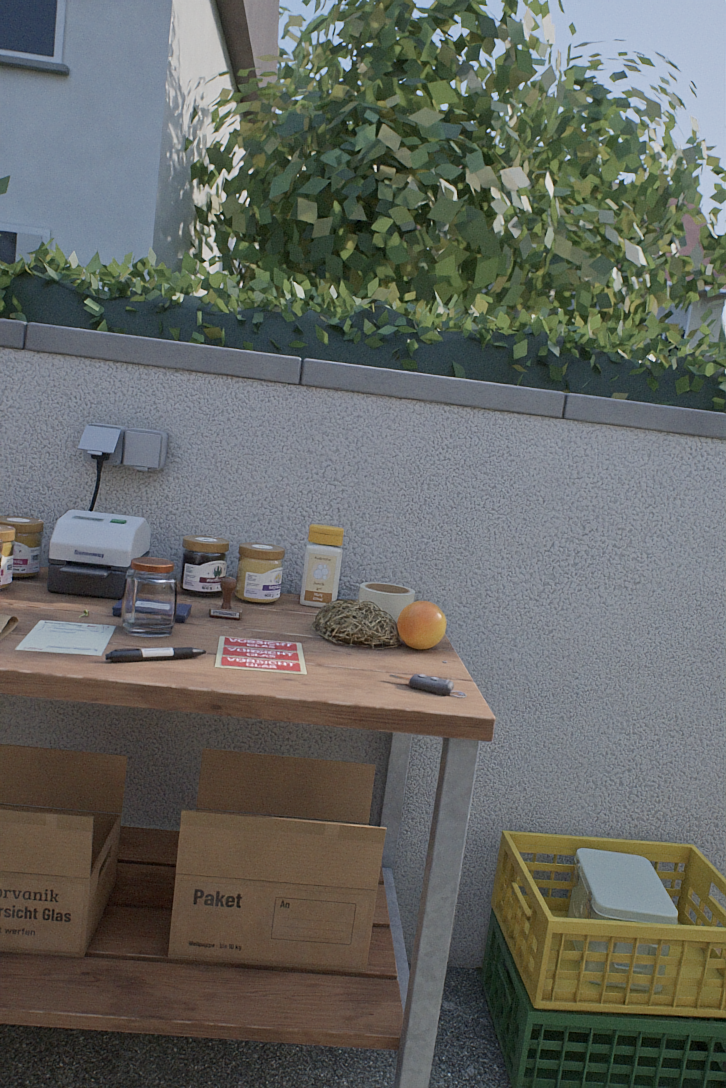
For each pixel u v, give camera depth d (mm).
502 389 1576
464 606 1644
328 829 1232
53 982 1177
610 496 1628
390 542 1616
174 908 1248
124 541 1372
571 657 1673
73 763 1402
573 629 1664
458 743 1054
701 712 1707
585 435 1607
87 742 1642
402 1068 1119
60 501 1568
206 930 1256
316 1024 1160
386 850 1635
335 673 1130
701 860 1647
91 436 1479
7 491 1560
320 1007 1194
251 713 1011
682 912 1696
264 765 1448
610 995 1406
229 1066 1419
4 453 1549
